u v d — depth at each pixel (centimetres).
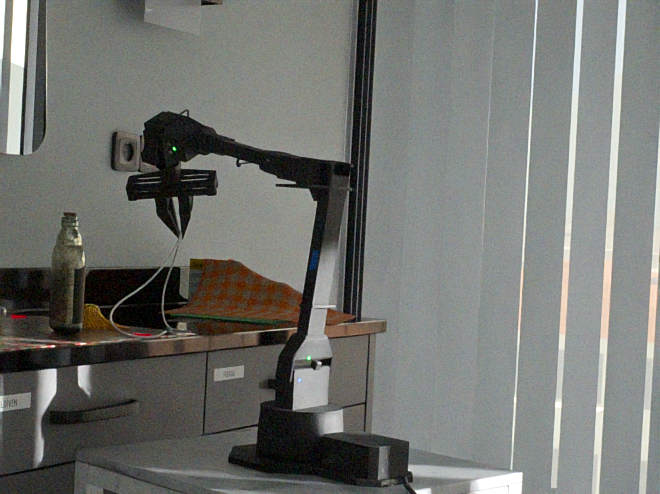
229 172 310.3
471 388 337.3
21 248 250.5
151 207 285.0
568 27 323.1
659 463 304.6
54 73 255.8
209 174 211.3
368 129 358.3
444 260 331.5
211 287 282.8
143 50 279.5
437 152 340.7
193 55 295.3
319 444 181.9
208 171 212.2
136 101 278.4
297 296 278.1
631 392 312.3
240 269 282.9
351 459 174.6
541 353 323.3
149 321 239.1
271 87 324.2
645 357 313.9
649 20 309.9
